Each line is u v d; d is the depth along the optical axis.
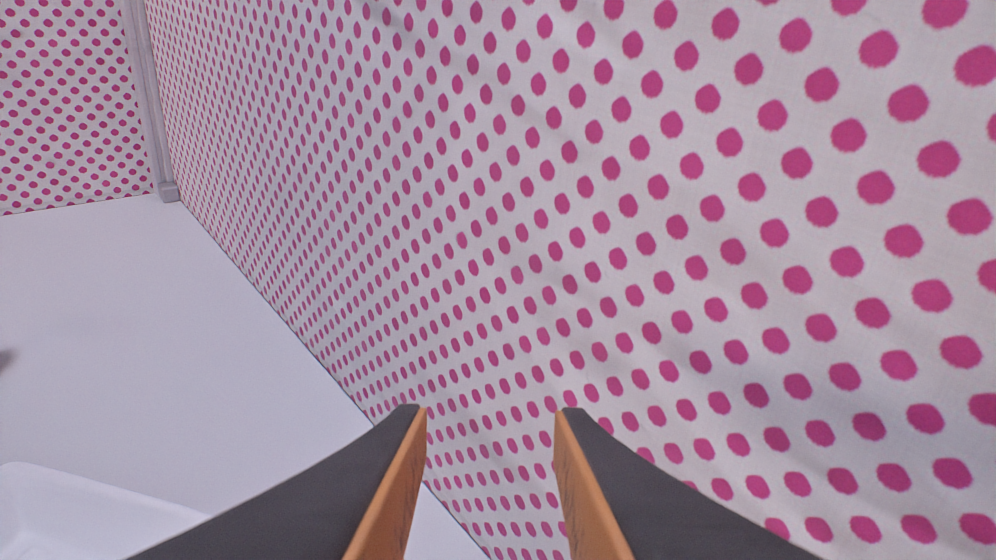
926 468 0.139
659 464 0.205
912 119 0.125
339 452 0.071
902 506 0.145
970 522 0.134
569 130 0.200
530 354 0.246
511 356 0.257
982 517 0.132
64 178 0.637
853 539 0.157
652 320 0.192
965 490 0.134
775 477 0.171
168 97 0.618
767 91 0.147
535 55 0.204
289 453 0.367
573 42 0.190
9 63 0.570
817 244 0.146
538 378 0.246
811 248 0.148
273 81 0.388
